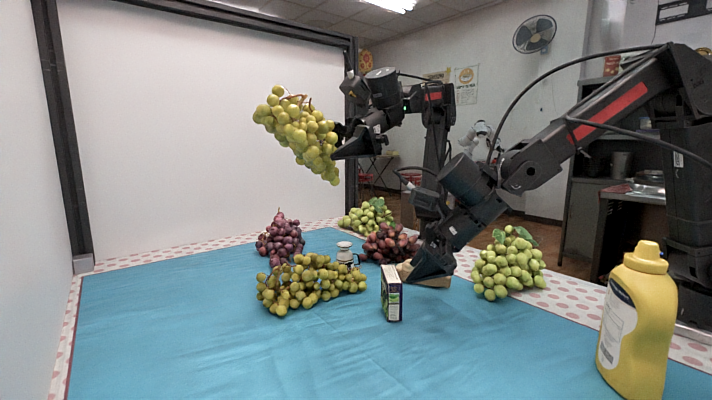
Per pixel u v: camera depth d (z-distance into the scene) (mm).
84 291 674
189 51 906
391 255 810
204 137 961
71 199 765
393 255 813
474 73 4778
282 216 934
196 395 401
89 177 810
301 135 449
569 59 3689
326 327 545
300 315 582
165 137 899
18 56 496
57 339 496
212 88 956
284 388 412
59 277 580
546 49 3813
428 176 913
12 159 387
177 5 840
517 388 412
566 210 2656
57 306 529
